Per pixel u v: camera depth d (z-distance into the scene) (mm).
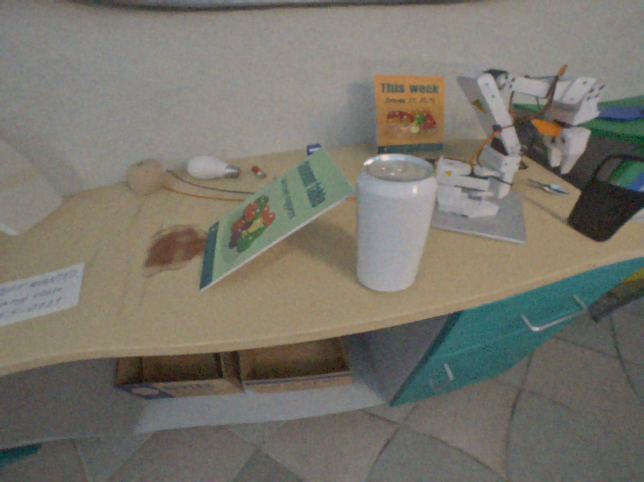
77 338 287
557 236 400
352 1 434
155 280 369
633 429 814
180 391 824
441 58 555
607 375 926
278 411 850
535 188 520
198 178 573
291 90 577
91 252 423
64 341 284
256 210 382
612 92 688
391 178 231
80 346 279
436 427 841
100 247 432
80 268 388
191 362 1001
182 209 506
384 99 548
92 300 338
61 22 410
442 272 360
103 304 333
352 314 319
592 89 307
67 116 495
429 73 584
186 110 559
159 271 382
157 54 453
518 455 756
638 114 513
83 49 430
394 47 525
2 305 331
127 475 770
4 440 519
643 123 480
